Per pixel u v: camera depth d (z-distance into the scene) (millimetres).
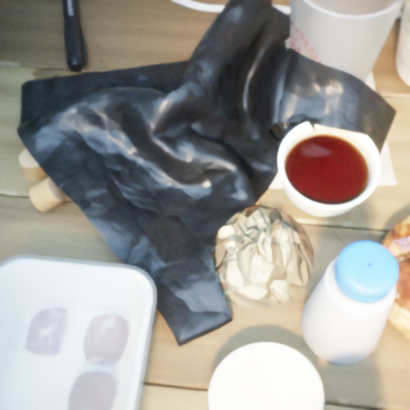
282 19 618
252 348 454
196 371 475
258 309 500
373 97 527
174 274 490
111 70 627
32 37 656
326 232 535
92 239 533
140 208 525
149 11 674
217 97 543
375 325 427
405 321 462
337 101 514
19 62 638
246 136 584
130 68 628
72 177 528
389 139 585
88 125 547
